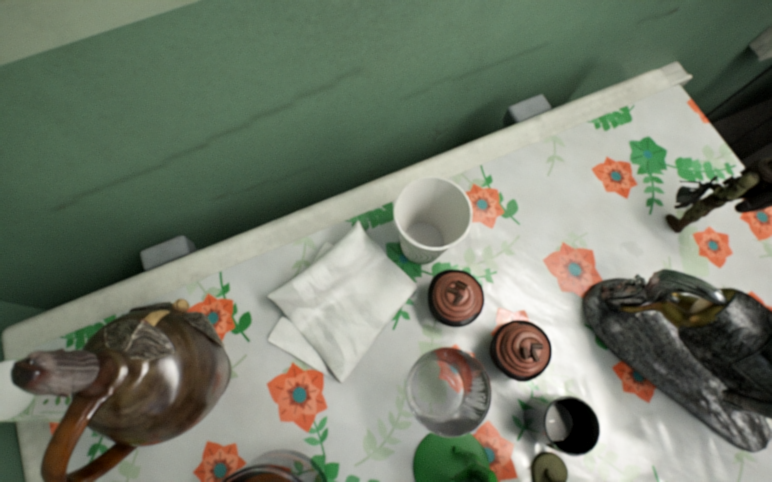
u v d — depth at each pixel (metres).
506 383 0.481
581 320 0.503
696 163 0.565
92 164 0.440
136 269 0.696
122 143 0.431
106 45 0.331
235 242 0.532
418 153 0.744
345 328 0.480
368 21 0.421
